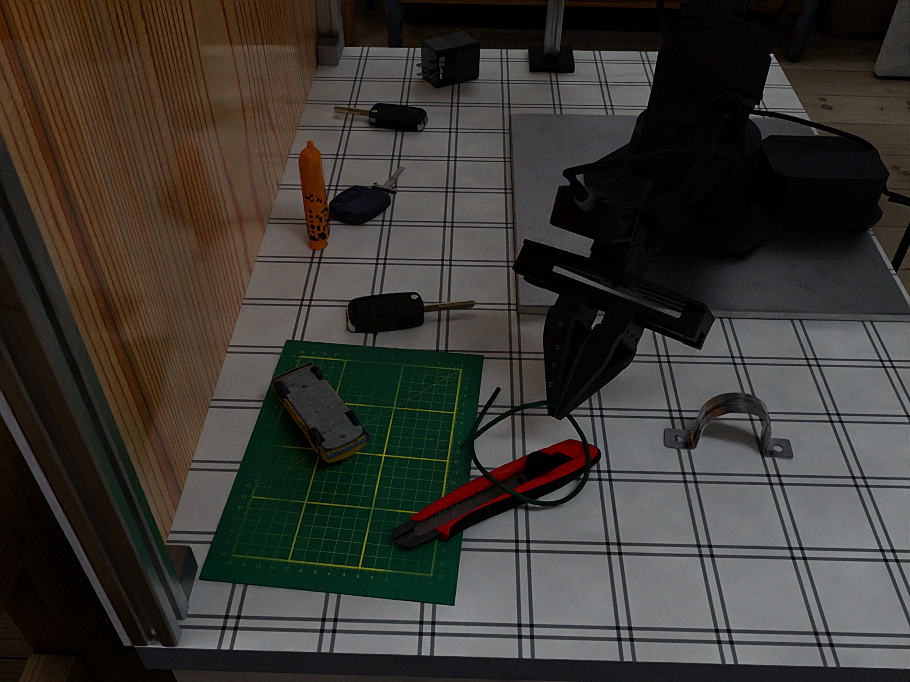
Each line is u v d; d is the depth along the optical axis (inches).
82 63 18.15
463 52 42.98
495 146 39.60
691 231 33.46
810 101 100.70
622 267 23.76
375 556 23.53
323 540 23.90
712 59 23.62
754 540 24.04
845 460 26.15
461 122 41.22
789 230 34.09
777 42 112.53
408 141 39.91
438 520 23.91
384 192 35.95
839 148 34.67
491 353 29.54
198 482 25.46
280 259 33.35
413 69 45.33
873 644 21.78
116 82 19.91
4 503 23.74
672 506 24.88
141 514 19.03
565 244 33.40
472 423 27.08
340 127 40.84
